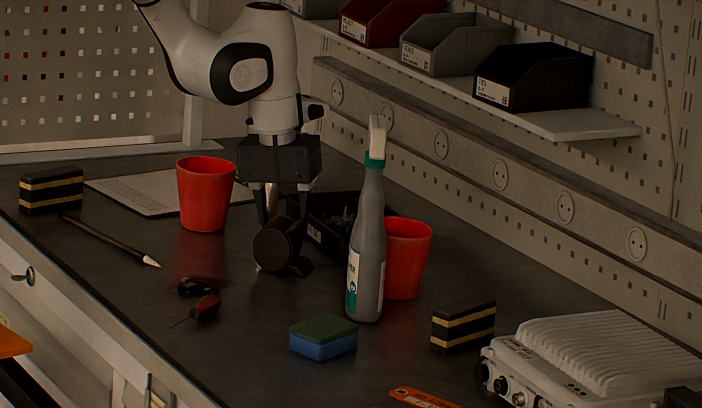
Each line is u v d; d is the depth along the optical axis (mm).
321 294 2917
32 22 3426
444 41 3101
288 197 3241
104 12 3500
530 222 3196
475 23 3259
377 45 3283
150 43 3568
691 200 2839
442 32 3224
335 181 3517
